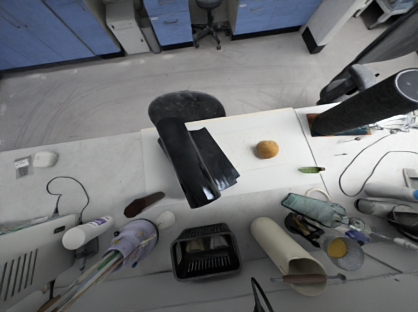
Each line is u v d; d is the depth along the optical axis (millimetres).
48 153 430
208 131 448
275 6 1284
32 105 1499
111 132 1387
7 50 1317
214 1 1205
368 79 578
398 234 366
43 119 1451
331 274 281
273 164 417
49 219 345
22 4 1021
